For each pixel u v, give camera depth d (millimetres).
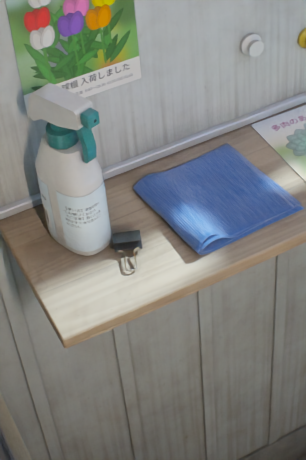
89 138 870
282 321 1483
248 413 1617
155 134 1080
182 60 1035
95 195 920
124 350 1316
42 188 943
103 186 929
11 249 993
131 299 912
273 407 1643
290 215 996
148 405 1440
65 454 1408
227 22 1035
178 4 986
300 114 1148
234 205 1008
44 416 1316
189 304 1335
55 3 907
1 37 900
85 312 902
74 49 951
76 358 1279
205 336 1397
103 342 1287
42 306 922
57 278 945
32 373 1244
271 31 1077
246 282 1374
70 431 1377
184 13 997
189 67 1046
